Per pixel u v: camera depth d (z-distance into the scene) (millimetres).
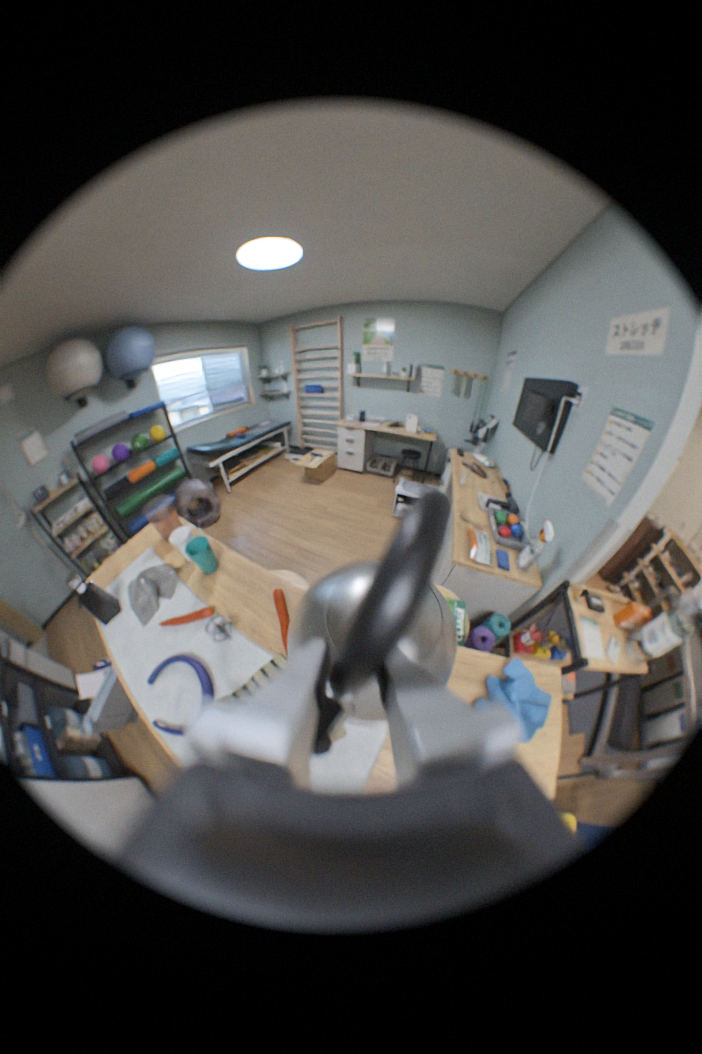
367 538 1915
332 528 2027
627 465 235
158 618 375
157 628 354
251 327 2355
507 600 698
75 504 1085
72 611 944
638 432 180
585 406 405
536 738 150
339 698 102
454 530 845
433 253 640
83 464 1008
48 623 709
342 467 2943
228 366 2352
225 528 2029
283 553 1776
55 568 884
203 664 314
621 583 994
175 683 267
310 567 1660
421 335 1818
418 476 2868
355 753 208
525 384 863
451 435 2427
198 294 984
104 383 1025
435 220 339
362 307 1841
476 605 804
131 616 360
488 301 1094
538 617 599
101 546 1379
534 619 615
